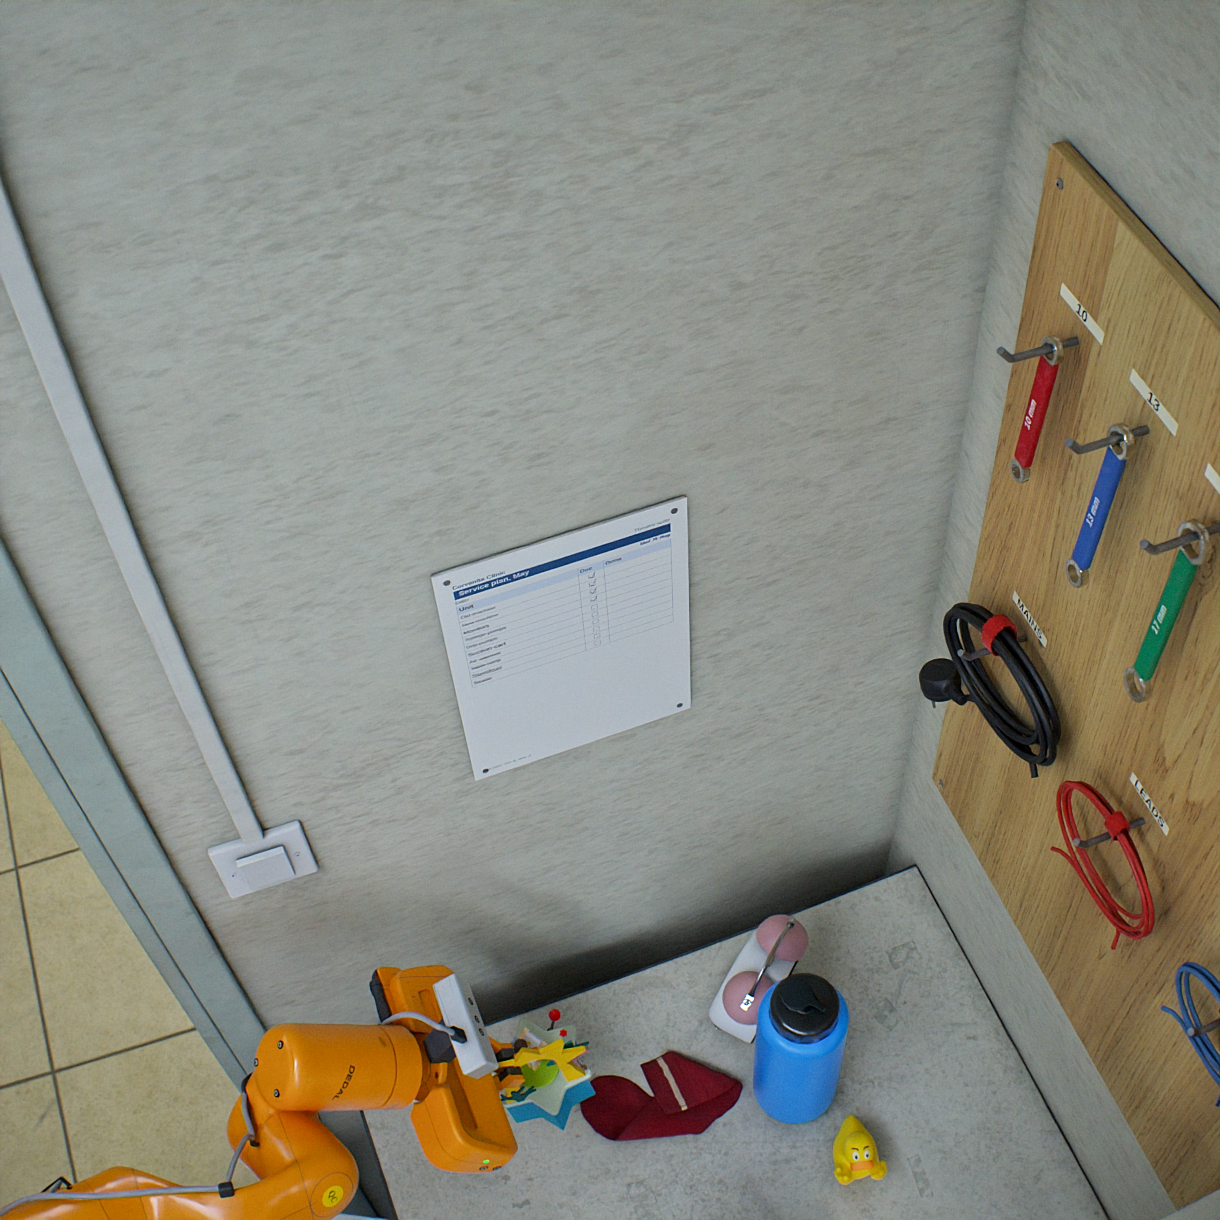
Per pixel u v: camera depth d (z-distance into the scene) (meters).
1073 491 1.177
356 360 1.062
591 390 1.167
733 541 1.358
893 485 1.390
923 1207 1.555
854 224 1.151
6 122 0.841
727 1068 1.667
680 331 1.160
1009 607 1.346
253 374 1.036
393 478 1.153
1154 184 0.985
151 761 1.271
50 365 0.952
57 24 0.814
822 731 1.642
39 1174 2.427
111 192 0.900
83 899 2.776
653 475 1.259
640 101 1.003
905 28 1.041
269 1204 1.212
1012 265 1.201
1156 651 1.062
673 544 1.321
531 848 1.588
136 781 1.281
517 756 1.452
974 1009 1.703
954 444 1.382
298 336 1.029
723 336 1.180
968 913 1.706
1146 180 0.992
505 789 1.494
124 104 0.864
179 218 0.931
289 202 0.955
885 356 1.266
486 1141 1.352
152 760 1.270
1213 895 1.130
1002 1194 1.561
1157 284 0.987
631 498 1.268
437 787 1.449
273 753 1.324
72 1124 2.488
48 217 0.894
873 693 1.628
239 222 0.950
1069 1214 1.542
